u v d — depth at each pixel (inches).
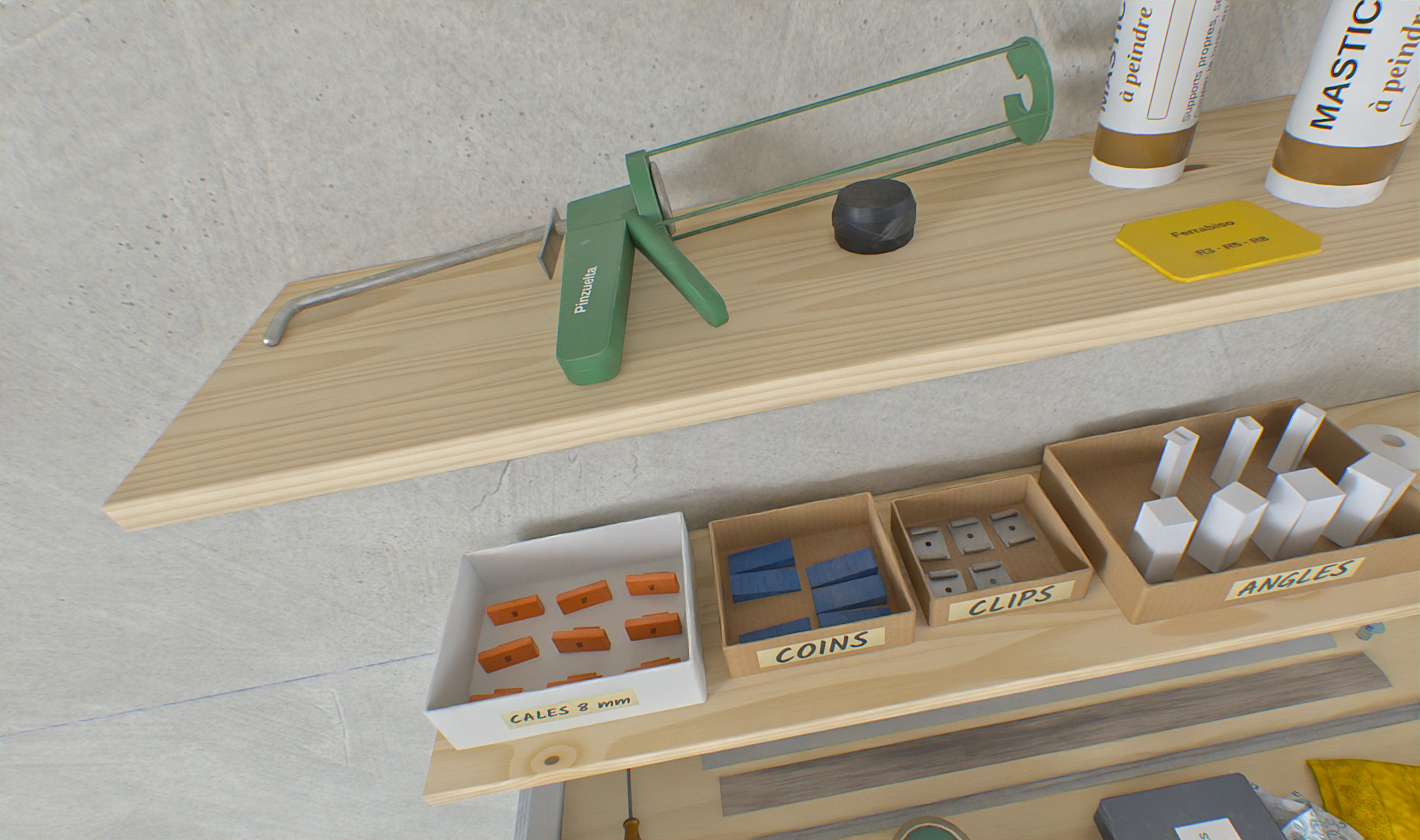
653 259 13.95
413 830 39.43
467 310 15.24
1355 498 20.51
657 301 14.35
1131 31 13.68
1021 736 32.31
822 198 16.22
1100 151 15.39
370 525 23.84
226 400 13.71
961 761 31.91
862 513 24.50
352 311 16.02
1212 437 24.90
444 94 15.64
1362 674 32.28
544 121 16.27
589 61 15.59
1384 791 28.06
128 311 17.91
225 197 16.44
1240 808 27.51
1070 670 19.86
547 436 11.85
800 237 15.71
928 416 23.94
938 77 16.78
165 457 12.46
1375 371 25.38
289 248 17.41
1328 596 20.47
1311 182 13.34
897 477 25.72
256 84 15.04
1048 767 31.31
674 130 16.78
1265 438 25.30
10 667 26.13
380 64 15.10
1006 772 31.39
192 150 15.71
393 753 33.73
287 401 13.36
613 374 12.15
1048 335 11.85
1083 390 24.10
